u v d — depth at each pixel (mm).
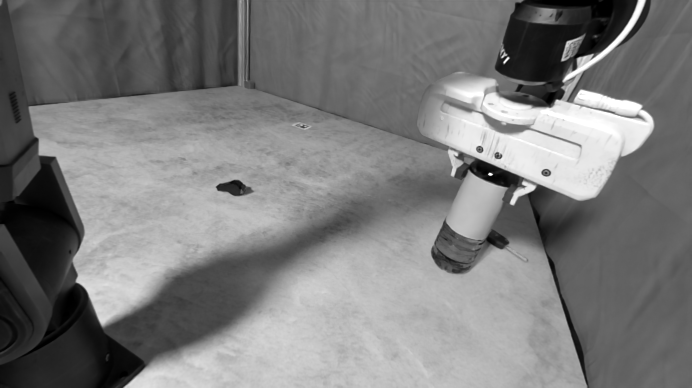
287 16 990
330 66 1000
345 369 278
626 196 387
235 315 303
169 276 328
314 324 312
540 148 273
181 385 240
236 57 1104
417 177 715
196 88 988
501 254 499
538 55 229
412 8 834
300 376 264
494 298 402
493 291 414
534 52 230
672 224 297
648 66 455
